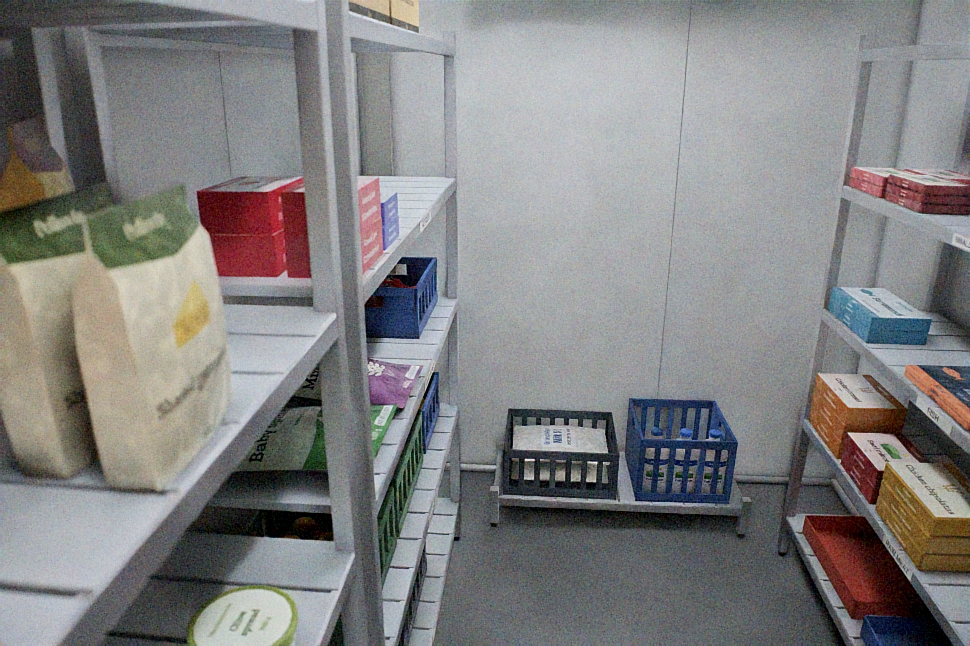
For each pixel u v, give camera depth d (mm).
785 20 2466
